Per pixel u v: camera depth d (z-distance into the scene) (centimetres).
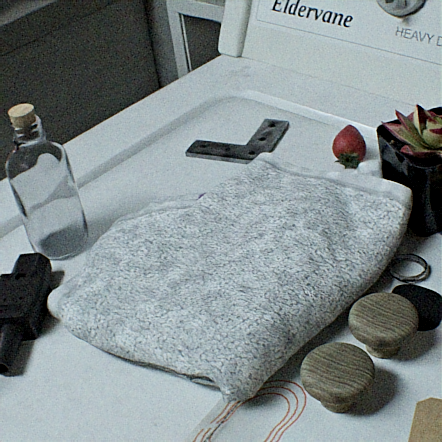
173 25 104.9
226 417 36.8
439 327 39.7
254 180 48.4
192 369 36.6
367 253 41.8
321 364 35.2
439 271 43.2
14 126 44.7
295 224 42.5
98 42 103.7
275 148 56.6
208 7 98.1
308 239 41.6
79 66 102.8
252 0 68.9
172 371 39.1
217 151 56.5
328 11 63.6
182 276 40.7
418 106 44.4
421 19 58.0
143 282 40.6
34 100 99.3
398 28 59.4
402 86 59.9
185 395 38.6
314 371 35.0
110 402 38.9
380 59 60.9
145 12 108.0
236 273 39.7
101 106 108.1
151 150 58.8
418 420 34.9
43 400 39.5
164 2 104.3
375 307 37.7
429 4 57.4
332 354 35.6
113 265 43.8
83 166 58.4
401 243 45.6
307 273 39.6
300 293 38.6
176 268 41.4
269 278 39.0
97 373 40.6
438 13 57.0
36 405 39.3
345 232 42.9
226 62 70.1
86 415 38.3
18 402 39.6
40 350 42.6
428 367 37.6
